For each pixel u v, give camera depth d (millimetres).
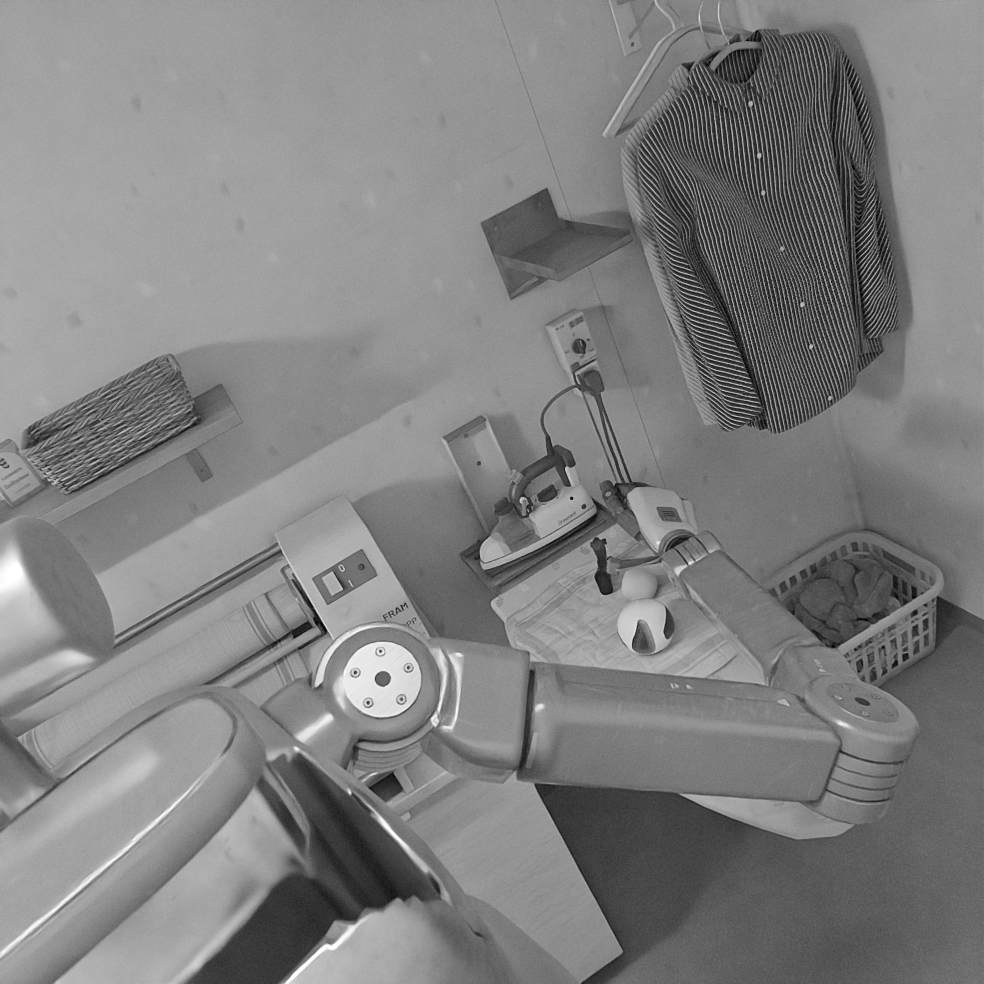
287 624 1790
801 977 1824
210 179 1648
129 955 464
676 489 2291
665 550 1364
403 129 1747
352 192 1750
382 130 1733
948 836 1944
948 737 2139
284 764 642
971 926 1779
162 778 491
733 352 1800
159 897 469
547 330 1995
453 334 1925
